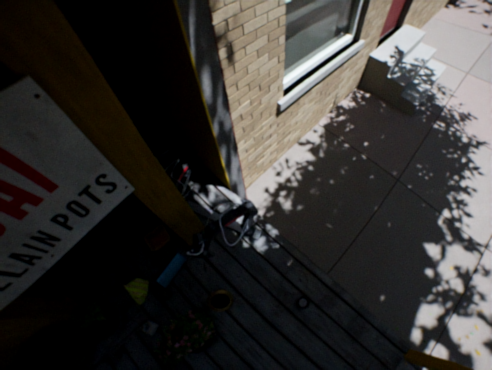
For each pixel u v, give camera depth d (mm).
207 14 855
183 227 1536
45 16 444
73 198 774
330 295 1573
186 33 852
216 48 1005
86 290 1689
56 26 466
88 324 1007
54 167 653
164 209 1265
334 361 1380
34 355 963
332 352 1407
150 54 1218
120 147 823
